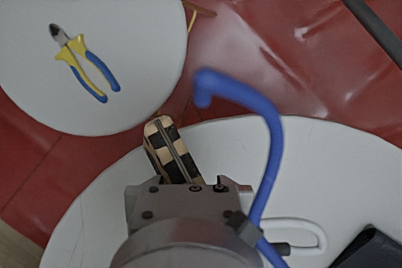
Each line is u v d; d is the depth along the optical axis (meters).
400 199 0.379
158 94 0.610
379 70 1.039
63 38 0.569
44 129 1.105
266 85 1.056
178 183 0.239
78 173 1.146
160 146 0.242
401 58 0.514
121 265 0.131
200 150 0.367
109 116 0.622
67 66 0.597
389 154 0.365
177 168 0.241
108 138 1.110
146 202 0.189
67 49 0.571
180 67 0.599
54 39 0.570
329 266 0.405
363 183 0.375
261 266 0.142
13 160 1.136
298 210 0.385
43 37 0.584
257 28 1.010
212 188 0.206
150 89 0.607
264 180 0.139
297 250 0.182
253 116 0.357
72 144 1.118
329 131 0.359
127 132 1.104
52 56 0.592
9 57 0.595
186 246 0.129
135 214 0.177
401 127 1.087
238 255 0.132
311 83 1.052
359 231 0.391
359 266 0.387
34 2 0.569
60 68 0.598
